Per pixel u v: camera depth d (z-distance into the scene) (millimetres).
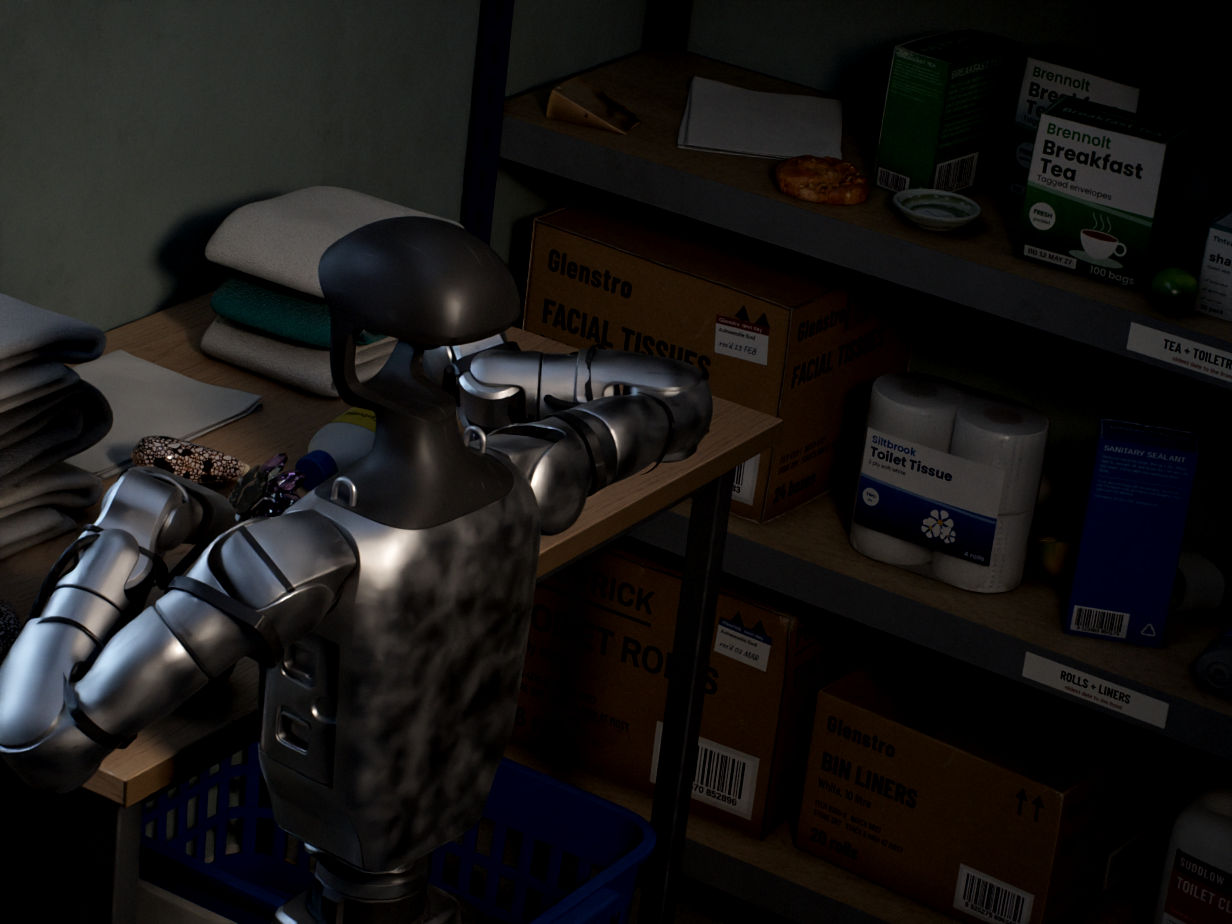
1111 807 3867
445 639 2425
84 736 2304
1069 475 4027
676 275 3807
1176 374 3911
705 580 3385
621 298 3857
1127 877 3985
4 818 3342
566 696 4066
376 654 2381
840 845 3938
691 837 3973
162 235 3423
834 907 3880
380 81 3674
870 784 3887
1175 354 3438
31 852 3323
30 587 2827
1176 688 3577
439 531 2390
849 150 3838
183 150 3409
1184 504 3591
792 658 3900
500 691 2516
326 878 2548
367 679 2388
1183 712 3556
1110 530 3614
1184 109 3808
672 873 3531
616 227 3903
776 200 3644
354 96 3640
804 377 3801
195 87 3394
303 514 2367
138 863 2656
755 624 3898
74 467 2945
